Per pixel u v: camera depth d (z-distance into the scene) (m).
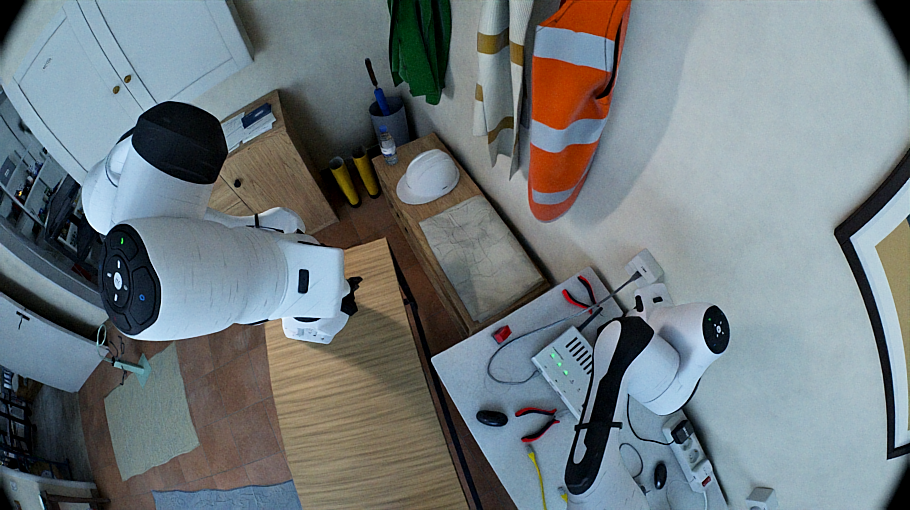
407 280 1.646
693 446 0.535
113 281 0.110
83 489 0.699
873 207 0.094
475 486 1.190
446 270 1.141
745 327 0.395
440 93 1.096
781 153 0.229
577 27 0.320
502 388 0.691
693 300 0.517
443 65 1.010
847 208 0.145
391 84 1.629
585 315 0.753
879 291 0.099
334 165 1.636
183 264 0.137
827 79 0.104
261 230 0.243
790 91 0.170
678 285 0.547
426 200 1.287
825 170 0.166
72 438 1.029
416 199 1.291
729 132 0.301
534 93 0.445
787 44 0.135
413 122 1.801
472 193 1.301
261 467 1.220
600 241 0.757
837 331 0.188
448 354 0.732
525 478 0.593
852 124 0.095
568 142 0.498
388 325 0.842
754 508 0.322
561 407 0.660
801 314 0.263
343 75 1.426
